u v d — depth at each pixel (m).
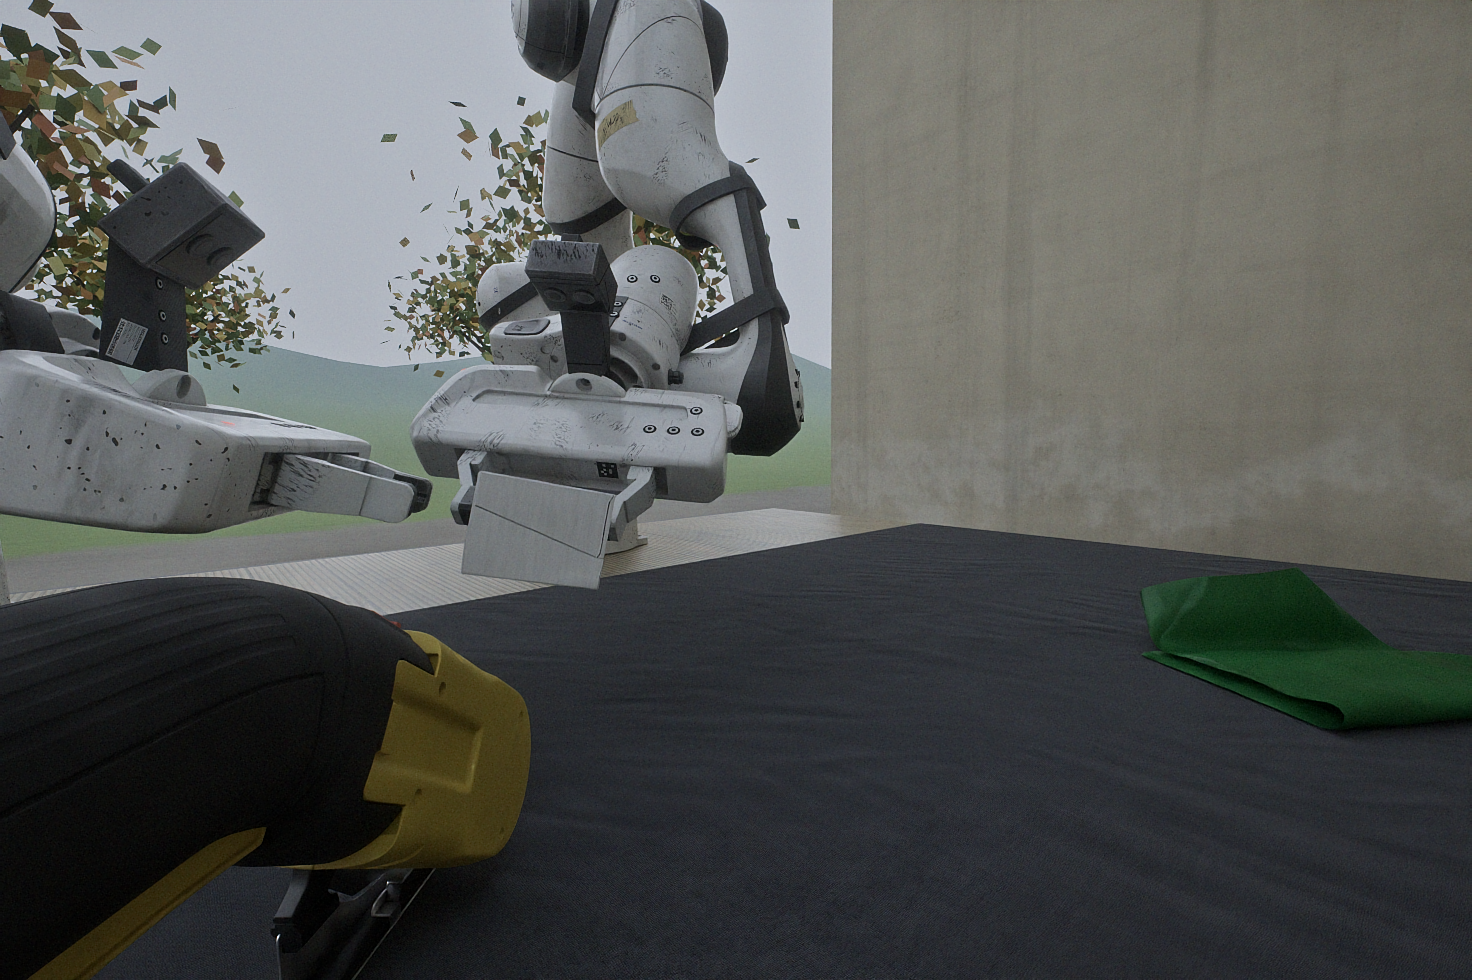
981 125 1.886
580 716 0.355
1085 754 0.308
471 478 0.377
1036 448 1.825
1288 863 0.229
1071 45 1.693
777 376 0.534
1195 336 1.531
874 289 2.199
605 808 0.266
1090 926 0.200
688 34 0.551
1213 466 1.520
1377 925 0.200
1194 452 1.547
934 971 0.184
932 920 0.203
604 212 0.772
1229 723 0.339
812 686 0.394
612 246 0.803
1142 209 1.596
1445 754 0.305
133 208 0.257
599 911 0.208
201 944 0.196
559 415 0.409
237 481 0.221
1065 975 0.182
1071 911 0.207
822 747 0.317
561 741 0.326
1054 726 0.338
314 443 0.288
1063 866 0.228
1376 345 1.305
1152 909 0.207
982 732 0.331
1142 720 0.344
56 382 0.194
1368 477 1.326
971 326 1.947
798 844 0.242
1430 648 0.454
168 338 0.277
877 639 0.485
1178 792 0.274
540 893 0.217
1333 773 0.289
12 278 0.304
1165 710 0.356
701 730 0.337
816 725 0.341
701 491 0.391
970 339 1.952
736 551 0.871
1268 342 1.431
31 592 0.667
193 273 0.286
